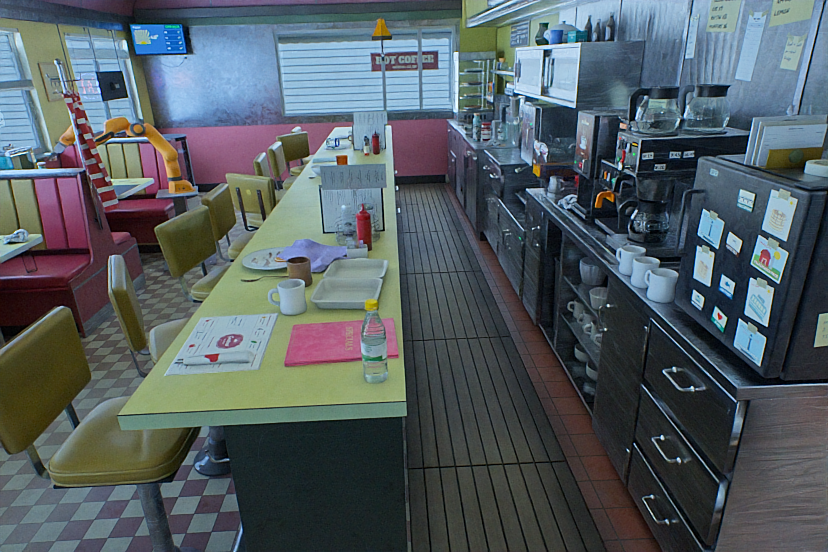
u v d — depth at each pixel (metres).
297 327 1.673
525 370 3.215
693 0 2.637
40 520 2.257
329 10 7.083
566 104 3.424
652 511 1.934
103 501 2.341
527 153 4.057
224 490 2.375
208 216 3.013
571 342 3.139
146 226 5.272
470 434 2.670
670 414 1.807
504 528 2.136
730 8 2.358
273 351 1.564
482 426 2.724
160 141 4.691
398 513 1.453
